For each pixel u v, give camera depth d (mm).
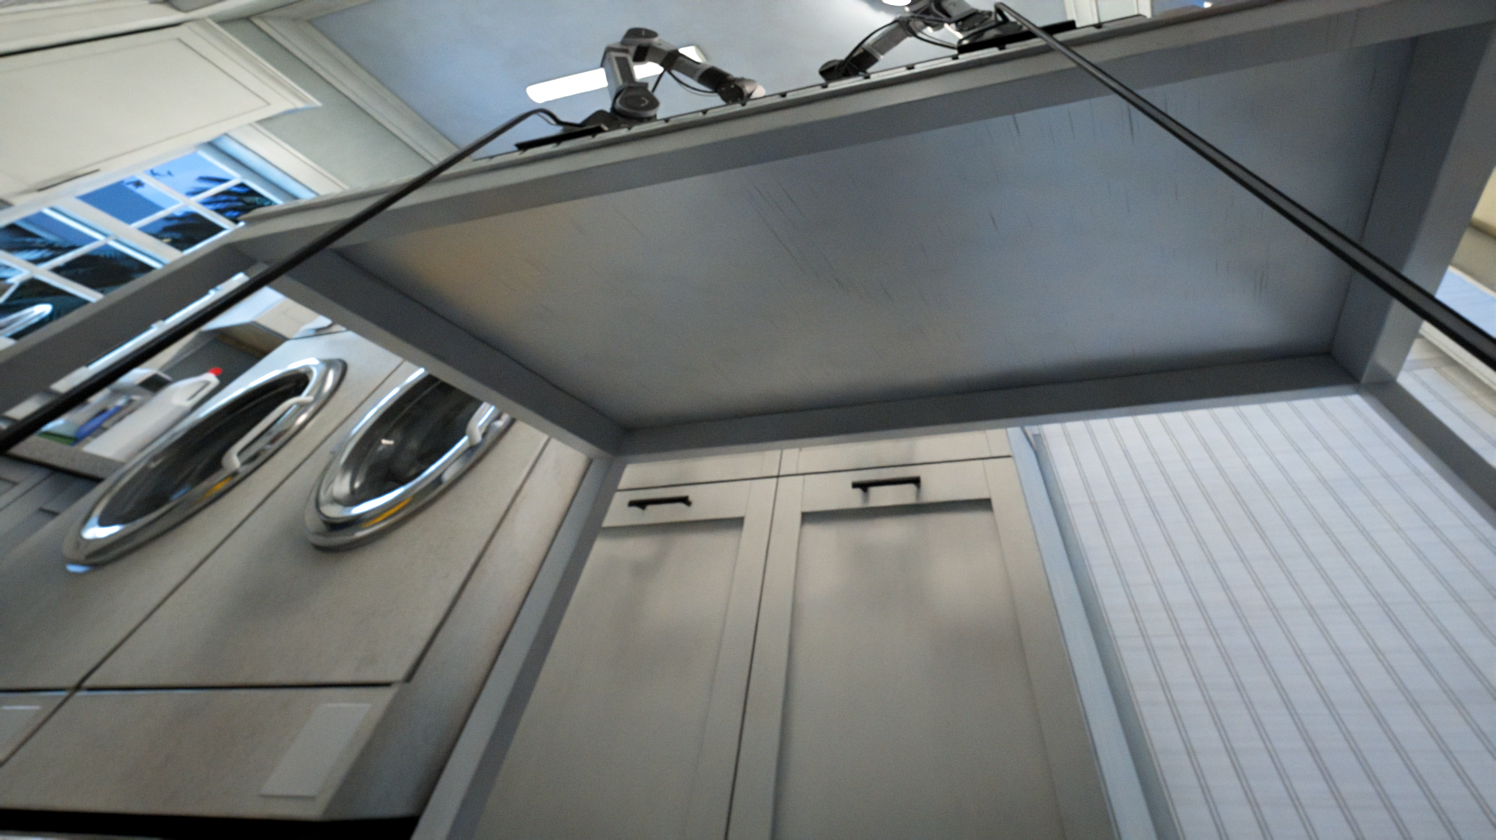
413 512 832
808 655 631
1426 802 638
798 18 2460
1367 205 513
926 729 551
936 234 547
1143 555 925
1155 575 896
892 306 631
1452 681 715
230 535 898
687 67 870
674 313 646
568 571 686
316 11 2422
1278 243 550
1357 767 673
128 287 447
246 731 618
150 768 609
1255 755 702
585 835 545
